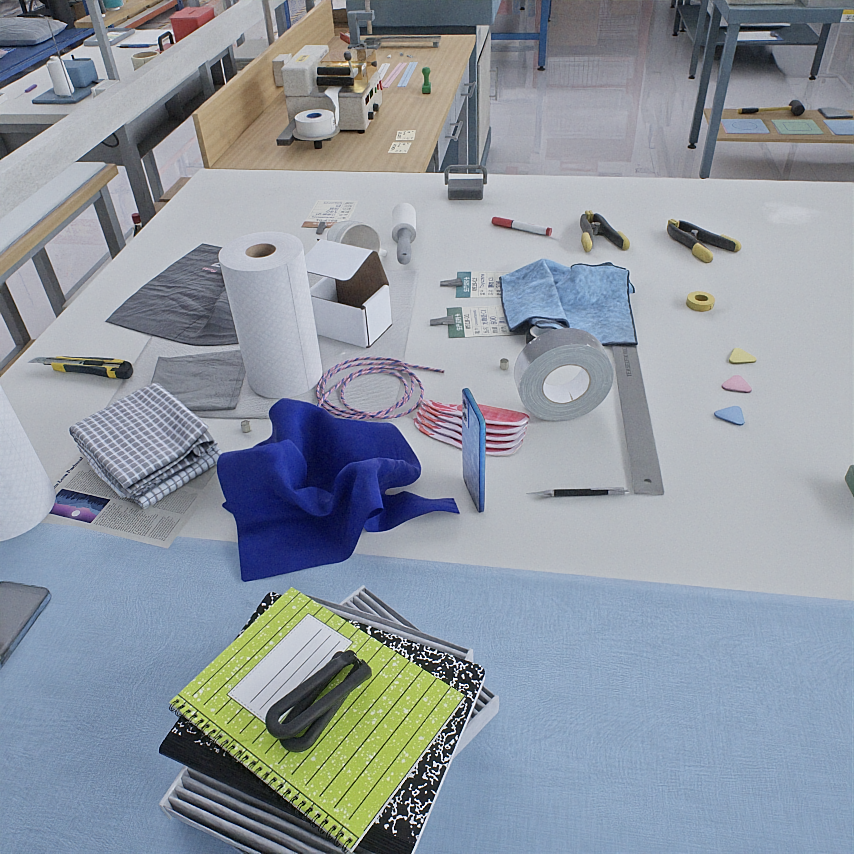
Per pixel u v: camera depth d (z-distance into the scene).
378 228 1.670
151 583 0.941
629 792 0.722
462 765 0.750
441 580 0.925
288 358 1.169
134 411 1.098
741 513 0.987
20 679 0.845
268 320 1.118
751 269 1.464
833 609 0.868
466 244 1.594
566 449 1.096
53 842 0.710
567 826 0.701
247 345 1.162
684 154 4.101
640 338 1.302
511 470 1.068
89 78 2.399
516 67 5.477
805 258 1.488
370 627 0.767
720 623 0.861
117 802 0.736
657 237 1.581
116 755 0.773
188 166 4.281
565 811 0.712
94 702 0.819
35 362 1.301
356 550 0.968
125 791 0.744
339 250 1.258
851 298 1.370
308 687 0.687
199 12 2.799
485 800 0.723
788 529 0.963
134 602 0.920
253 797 0.653
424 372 1.254
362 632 0.757
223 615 0.900
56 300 2.737
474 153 3.673
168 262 1.591
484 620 0.878
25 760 0.772
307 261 1.250
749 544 0.947
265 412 1.189
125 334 1.384
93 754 0.774
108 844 0.706
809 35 5.013
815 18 3.246
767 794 0.715
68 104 2.303
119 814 0.727
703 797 0.716
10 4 8.136
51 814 0.730
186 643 0.872
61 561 0.974
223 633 0.880
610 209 1.692
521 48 5.860
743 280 1.434
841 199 1.683
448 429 1.130
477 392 1.207
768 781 0.724
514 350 1.291
